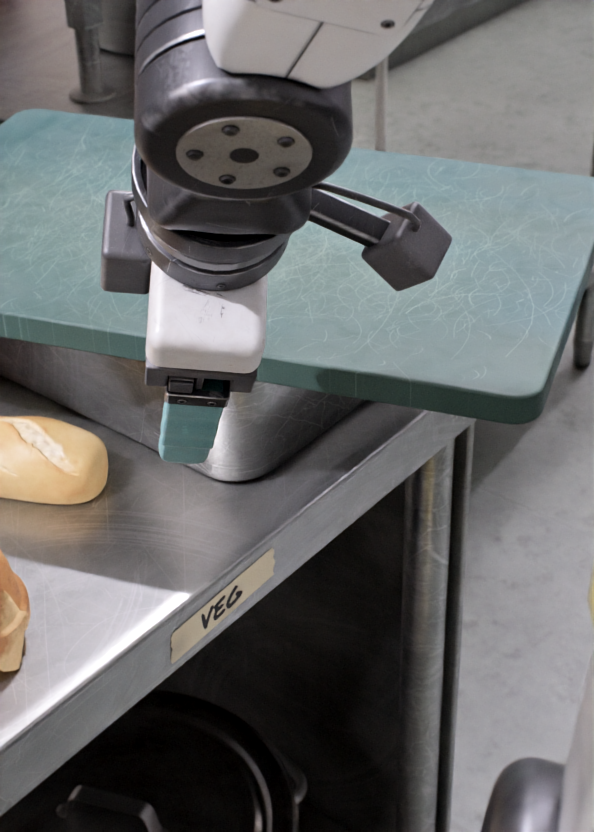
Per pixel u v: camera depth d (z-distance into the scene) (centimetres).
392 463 98.6
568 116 362.1
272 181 48.2
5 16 169.4
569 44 404.7
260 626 143.2
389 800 142.9
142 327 86.2
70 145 108.6
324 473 94.1
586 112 364.1
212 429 65.3
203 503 91.6
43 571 86.3
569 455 242.1
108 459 95.7
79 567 86.6
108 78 152.6
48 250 94.6
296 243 95.0
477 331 85.4
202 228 52.3
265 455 92.3
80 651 80.6
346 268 92.1
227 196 49.3
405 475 100.8
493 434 247.5
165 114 44.5
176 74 44.1
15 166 105.5
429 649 122.1
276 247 55.1
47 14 169.8
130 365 92.1
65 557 87.4
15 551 87.9
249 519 90.2
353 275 91.3
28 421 92.0
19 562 87.0
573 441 245.5
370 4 40.2
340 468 94.5
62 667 79.5
